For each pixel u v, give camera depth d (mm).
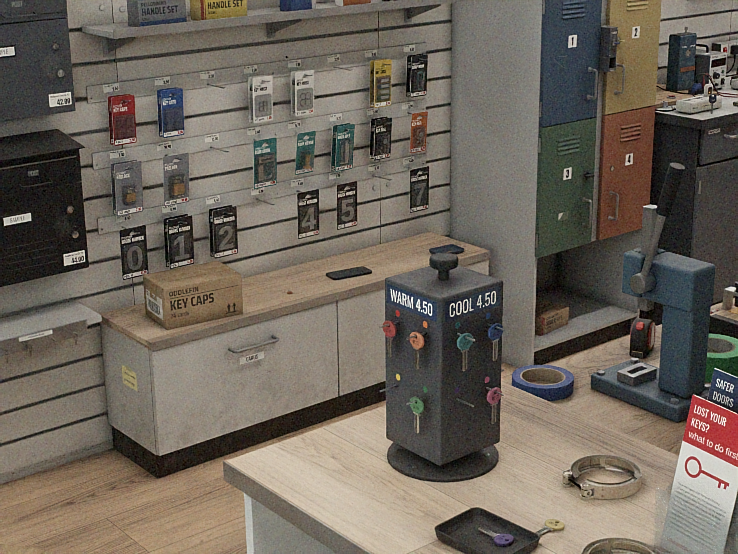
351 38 4280
